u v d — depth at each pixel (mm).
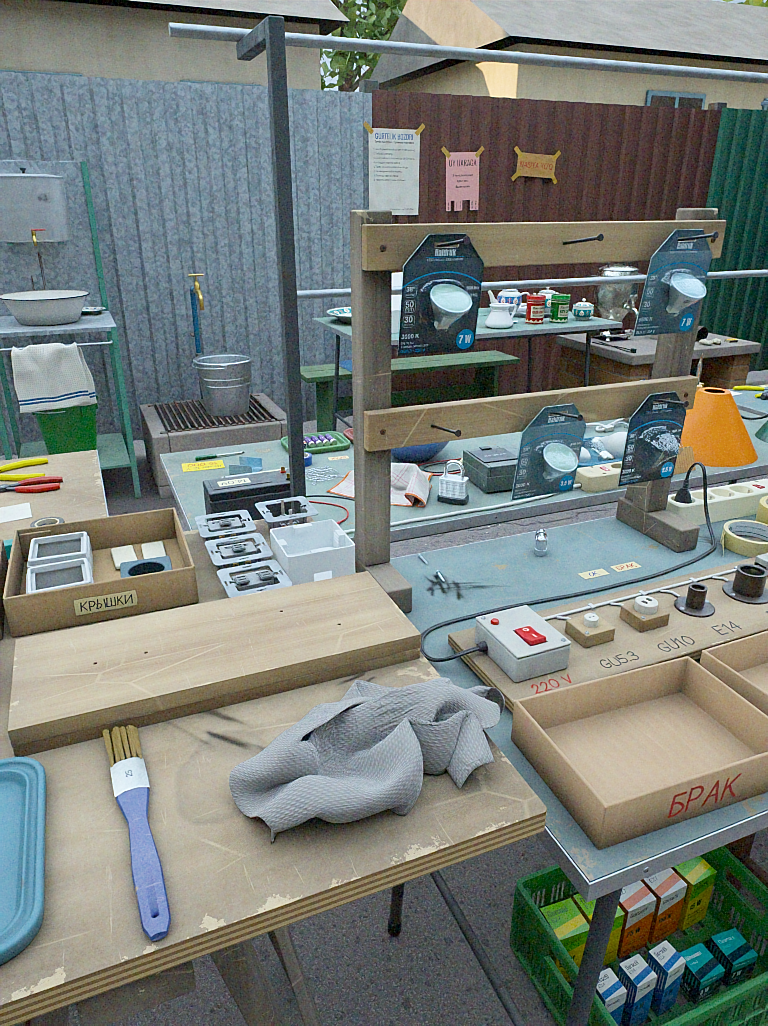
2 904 454
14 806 528
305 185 3750
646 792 609
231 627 702
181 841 501
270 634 691
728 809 657
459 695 590
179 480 1432
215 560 846
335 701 642
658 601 955
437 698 581
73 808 529
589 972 773
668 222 964
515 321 3350
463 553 1135
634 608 904
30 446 3480
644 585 995
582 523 1241
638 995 1146
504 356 4245
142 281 3622
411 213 4000
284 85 880
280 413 3555
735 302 5149
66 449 3239
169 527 936
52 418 3161
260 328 3937
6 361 3506
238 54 993
